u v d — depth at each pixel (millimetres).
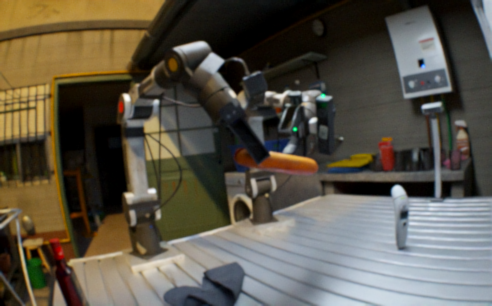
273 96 768
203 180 3074
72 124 7058
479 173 1219
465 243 421
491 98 1091
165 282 529
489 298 204
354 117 2093
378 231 676
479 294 232
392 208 856
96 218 3918
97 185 5799
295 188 1961
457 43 1238
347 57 2063
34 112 2127
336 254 591
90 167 5730
